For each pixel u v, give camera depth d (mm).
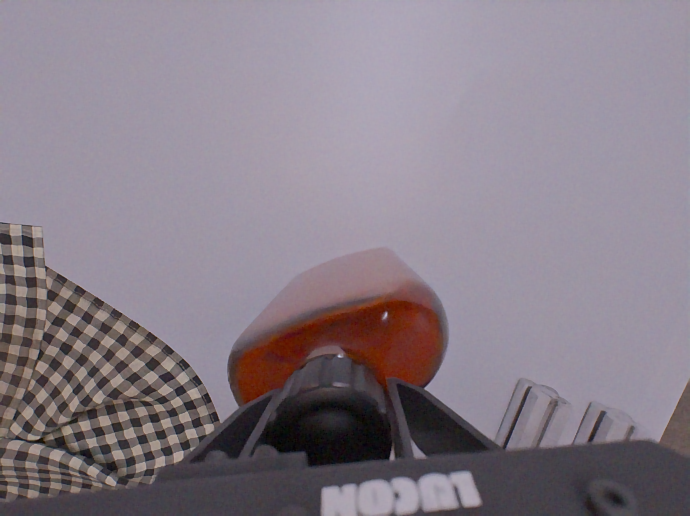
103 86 282
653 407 324
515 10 278
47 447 300
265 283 303
